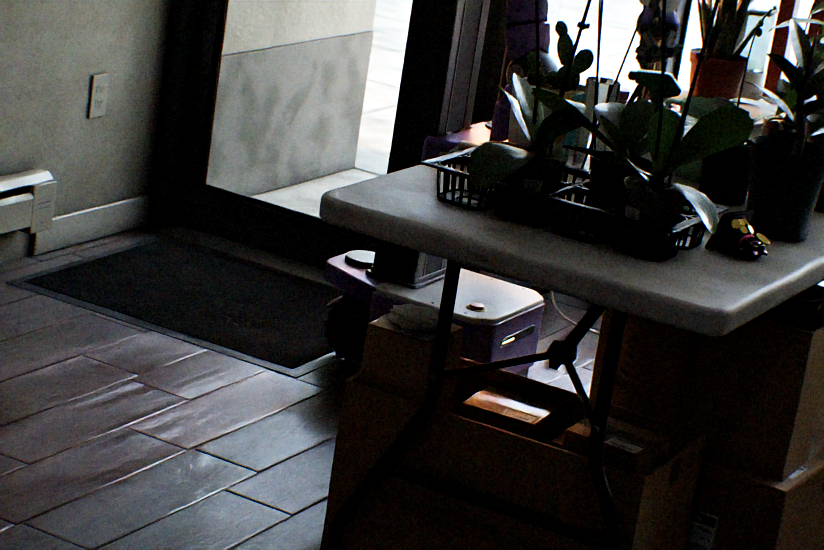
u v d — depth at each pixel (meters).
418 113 4.872
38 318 5.145
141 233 5.953
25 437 4.426
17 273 5.450
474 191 3.865
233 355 5.089
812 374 3.957
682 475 3.877
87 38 5.577
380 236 3.646
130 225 5.956
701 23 4.791
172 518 4.147
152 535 4.059
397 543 3.959
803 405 3.961
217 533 4.111
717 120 3.544
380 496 3.958
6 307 5.187
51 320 5.145
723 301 3.429
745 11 4.689
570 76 4.231
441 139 4.840
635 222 3.572
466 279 5.086
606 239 3.665
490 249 3.547
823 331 3.946
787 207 3.832
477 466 3.848
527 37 4.759
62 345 4.988
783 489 3.938
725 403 3.995
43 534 3.992
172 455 4.450
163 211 6.000
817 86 3.863
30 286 5.354
